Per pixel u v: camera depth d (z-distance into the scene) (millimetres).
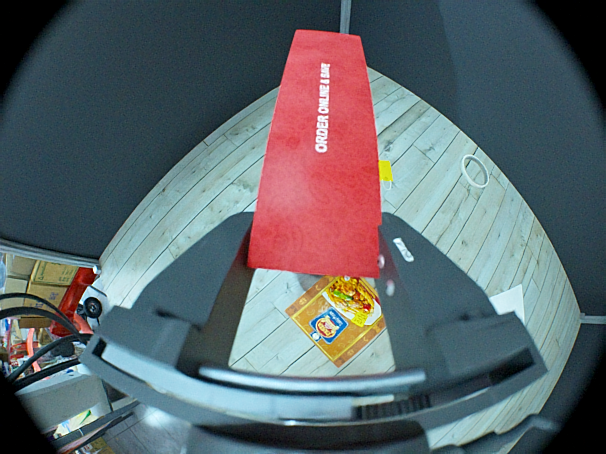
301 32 126
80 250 314
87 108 170
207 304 55
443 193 354
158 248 372
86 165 231
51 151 152
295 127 100
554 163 199
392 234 83
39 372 60
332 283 296
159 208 397
